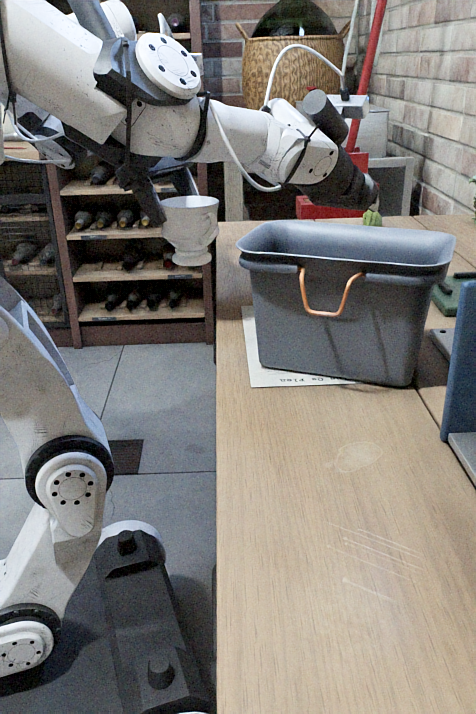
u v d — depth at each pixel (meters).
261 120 0.772
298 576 0.416
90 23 0.752
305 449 0.550
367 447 0.550
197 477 2.001
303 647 0.366
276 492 0.497
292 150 0.786
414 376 0.668
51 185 2.579
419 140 1.912
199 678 1.148
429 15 1.788
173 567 1.650
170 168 0.824
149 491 1.943
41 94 0.611
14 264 2.764
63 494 0.986
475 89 1.487
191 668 1.156
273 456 0.542
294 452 0.546
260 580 0.414
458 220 1.273
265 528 0.459
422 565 0.422
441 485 0.499
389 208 2.018
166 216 0.808
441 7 1.689
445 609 0.388
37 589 1.104
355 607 0.392
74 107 0.620
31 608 1.100
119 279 2.764
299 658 0.360
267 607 0.394
